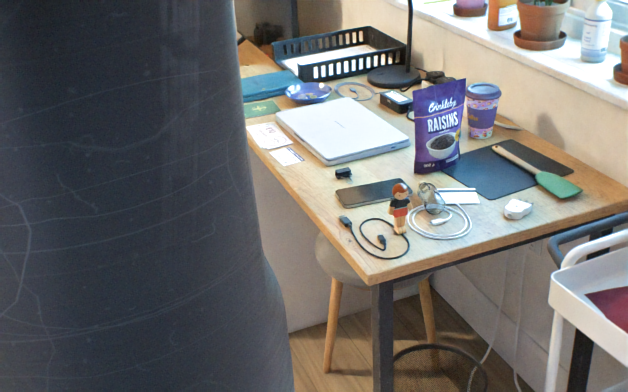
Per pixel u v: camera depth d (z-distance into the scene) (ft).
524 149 5.485
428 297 6.537
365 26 7.846
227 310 0.247
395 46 7.411
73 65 0.185
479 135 5.692
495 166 5.270
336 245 4.583
